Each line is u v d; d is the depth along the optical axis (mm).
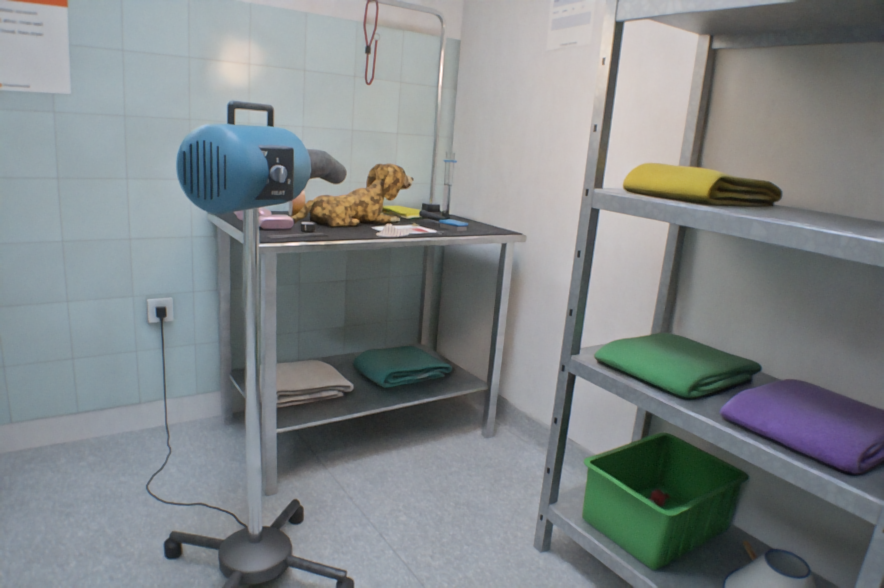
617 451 1603
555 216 2095
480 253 2471
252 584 1462
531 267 2219
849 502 982
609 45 1330
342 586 1426
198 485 1845
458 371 2375
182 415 2218
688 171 1280
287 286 2320
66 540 1541
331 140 2268
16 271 1800
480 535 1727
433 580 1533
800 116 1382
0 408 1865
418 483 1964
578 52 1942
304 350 2431
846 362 1340
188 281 2105
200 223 2078
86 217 1873
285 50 2086
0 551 1470
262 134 1174
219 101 2009
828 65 1318
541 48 2081
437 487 1950
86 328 1955
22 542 1512
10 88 1671
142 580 1435
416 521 1768
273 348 1712
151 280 2034
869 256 932
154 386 2130
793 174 1408
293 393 1970
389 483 1951
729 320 1580
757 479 1543
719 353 1471
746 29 1400
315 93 2186
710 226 1166
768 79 1437
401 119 2408
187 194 1126
